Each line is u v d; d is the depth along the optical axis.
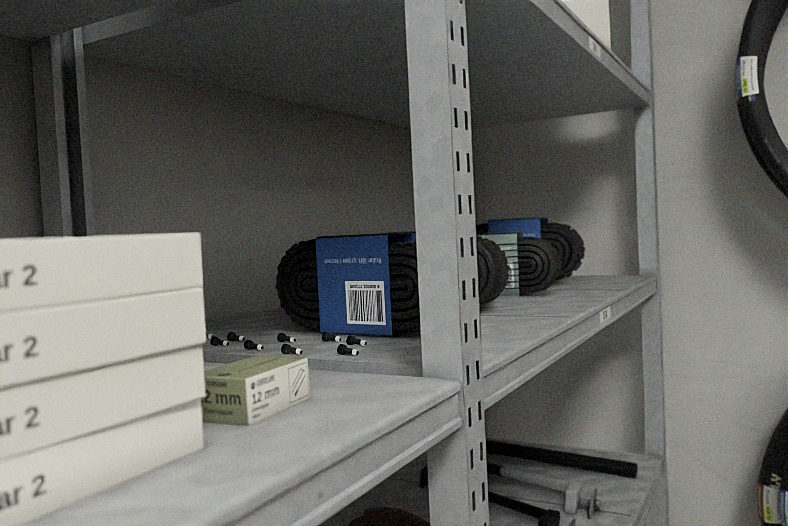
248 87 1.023
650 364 1.403
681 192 1.493
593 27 1.168
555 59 0.945
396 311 0.730
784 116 1.390
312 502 0.352
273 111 1.138
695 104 1.470
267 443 0.380
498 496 1.167
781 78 1.389
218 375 0.428
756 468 1.453
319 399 0.475
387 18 0.726
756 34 1.187
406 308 0.718
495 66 0.968
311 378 0.547
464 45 0.533
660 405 1.398
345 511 1.208
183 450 0.362
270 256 1.122
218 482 0.322
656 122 1.510
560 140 1.617
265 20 0.712
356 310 0.753
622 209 1.557
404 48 0.848
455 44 0.518
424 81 0.515
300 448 0.368
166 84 0.937
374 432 0.403
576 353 1.628
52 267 0.294
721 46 1.439
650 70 1.376
